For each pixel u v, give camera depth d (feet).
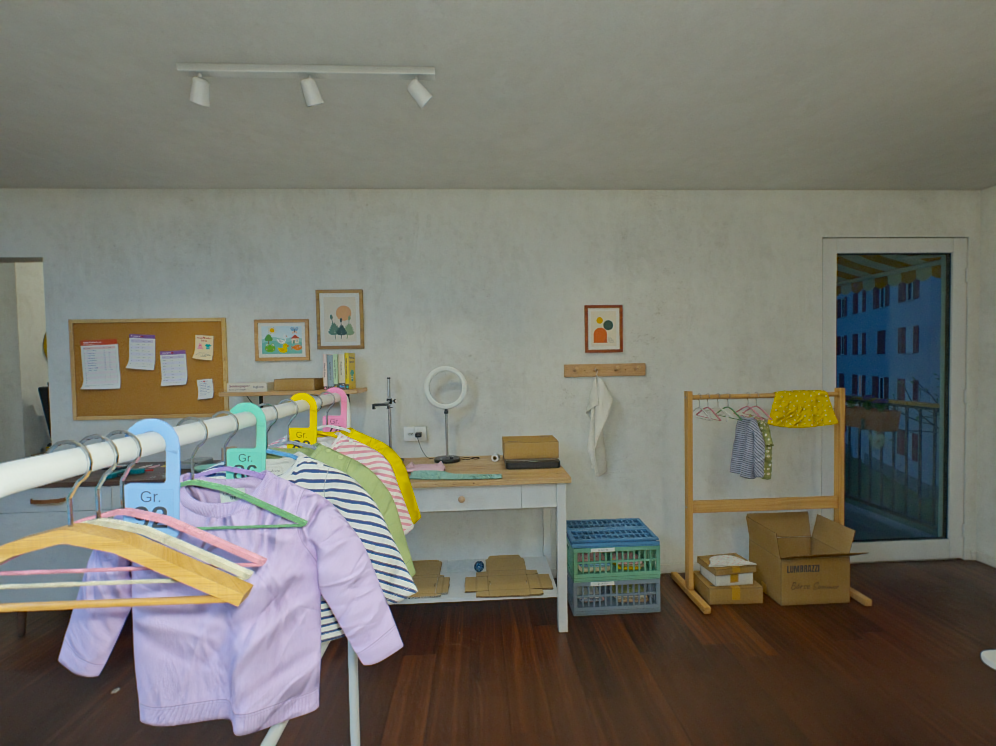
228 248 9.012
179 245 8.961
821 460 9.798
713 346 9.595
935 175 8.937
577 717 5.801
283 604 2.110
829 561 8.337
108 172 8.128
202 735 5.623
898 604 8.292
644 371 9.473
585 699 6.106
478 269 9.285
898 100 6.278
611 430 9.534
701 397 8.608
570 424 9.484
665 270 9.491
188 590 2.096
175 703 2.100
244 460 2.361
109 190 8.861
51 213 8.817
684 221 9.481
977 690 6.142
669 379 9.566
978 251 9.842
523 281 9.341
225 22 4.637
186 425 1.851
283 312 9.106
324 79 5.591
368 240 9.151
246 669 2.033
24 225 8.798
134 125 6.571
